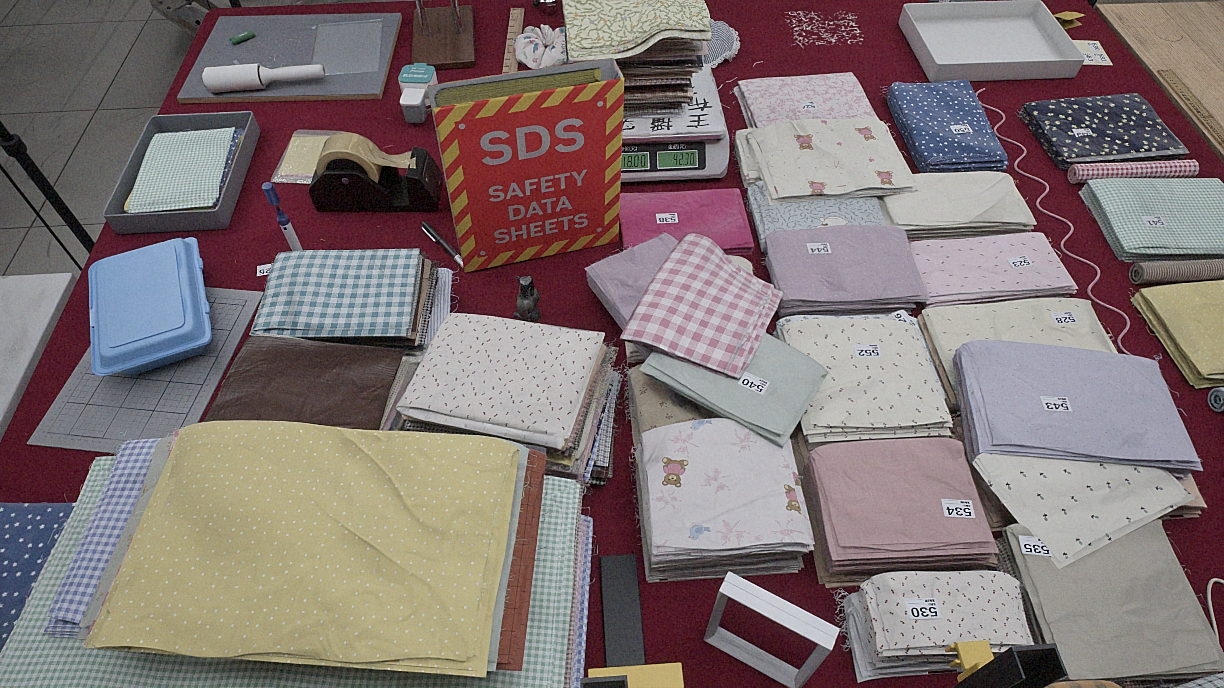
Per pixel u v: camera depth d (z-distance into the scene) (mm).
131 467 793
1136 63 1593
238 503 671
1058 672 490
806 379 986
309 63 1562
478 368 916
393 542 650
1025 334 1104
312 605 618
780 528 878
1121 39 1667
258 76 1481
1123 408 973
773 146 1355
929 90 1466
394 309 1062
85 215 2409
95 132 2663
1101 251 1262
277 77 1490
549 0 1684
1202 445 1040
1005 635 805
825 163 1324
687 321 1030
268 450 702
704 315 1038
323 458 699
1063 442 944
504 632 645
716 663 868
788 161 1328
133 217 1253
